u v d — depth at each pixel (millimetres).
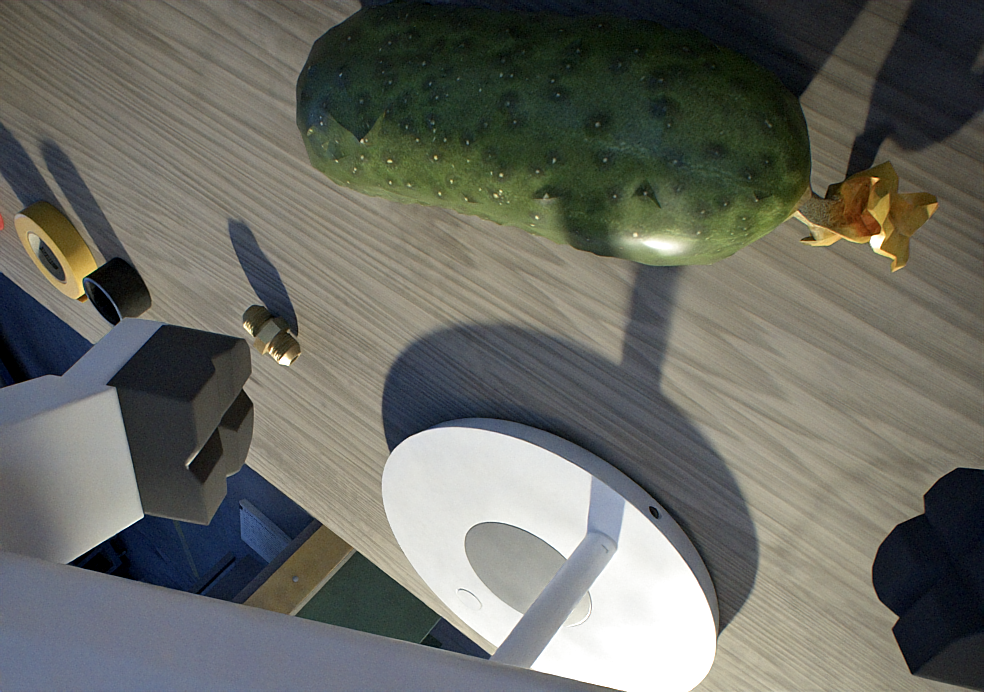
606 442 264
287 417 434
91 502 73
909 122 142
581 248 172
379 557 495
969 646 66
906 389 179
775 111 136
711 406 222
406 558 465
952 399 173
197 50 262
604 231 156
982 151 138
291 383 399
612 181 147
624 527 268
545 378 262
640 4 158
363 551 507
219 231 338
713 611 272
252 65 249
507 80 153
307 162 265
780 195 142
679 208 144
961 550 69
